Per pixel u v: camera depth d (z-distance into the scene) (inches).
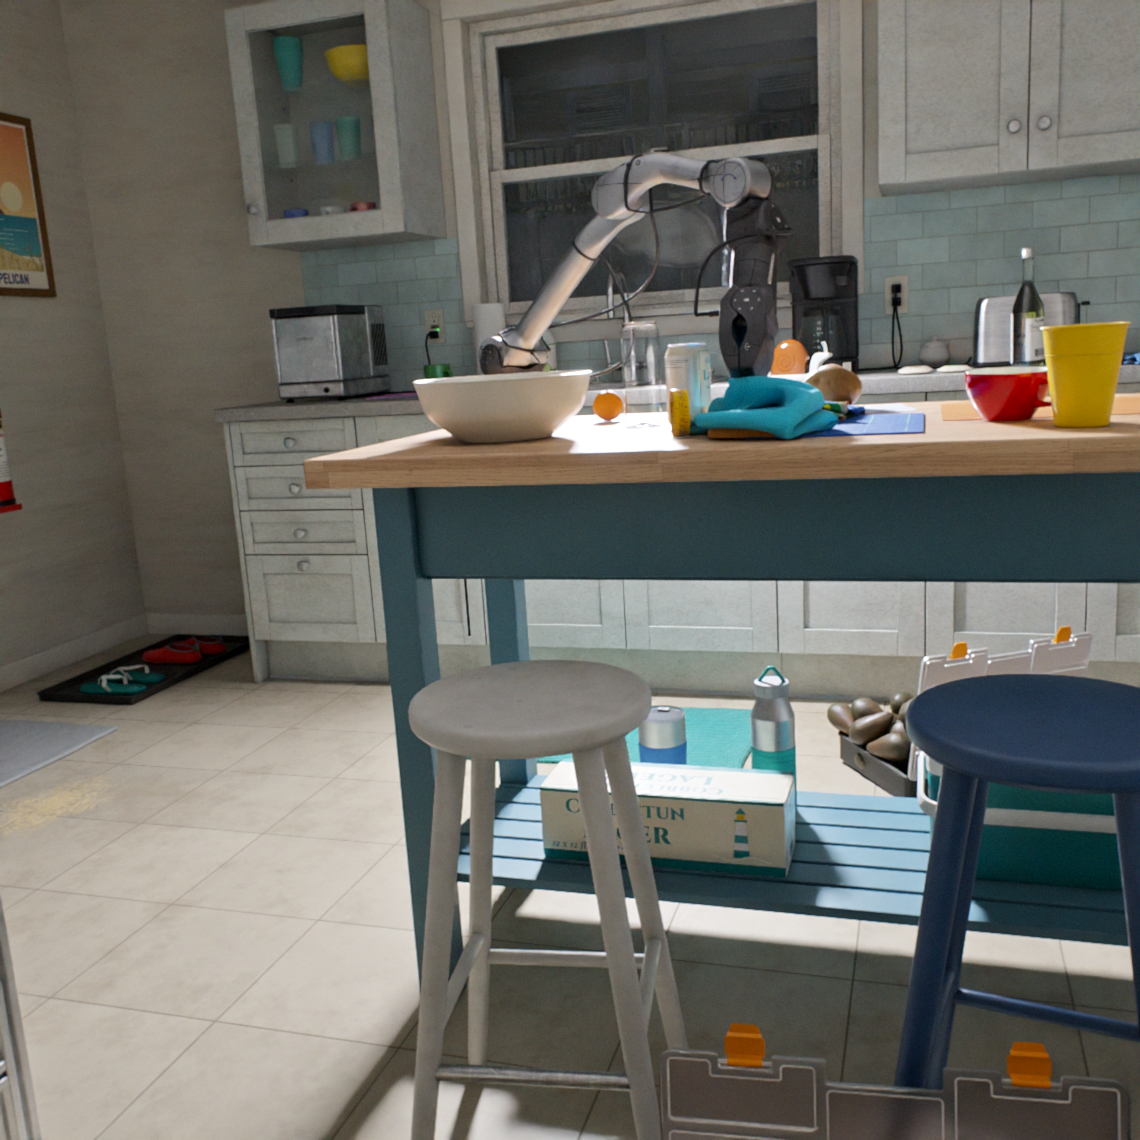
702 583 126.70
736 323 59.81
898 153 120.36
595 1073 51.17
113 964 79.99
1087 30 113.21
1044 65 114.67
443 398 61.52
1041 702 48.05
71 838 102.02
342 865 93.22
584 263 71.51
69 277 162.87
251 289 161.24
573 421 76.69
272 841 98.71
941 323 134.62
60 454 161.22
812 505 59.68
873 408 71.30
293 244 146.53
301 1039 69.81
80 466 165.00
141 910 87.67
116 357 170.37
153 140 161.04
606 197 67.91
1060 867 65.23
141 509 174.69
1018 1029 66.54
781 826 67.90
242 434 140.57
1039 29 114.15
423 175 143.83
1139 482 54.75
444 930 51.45
